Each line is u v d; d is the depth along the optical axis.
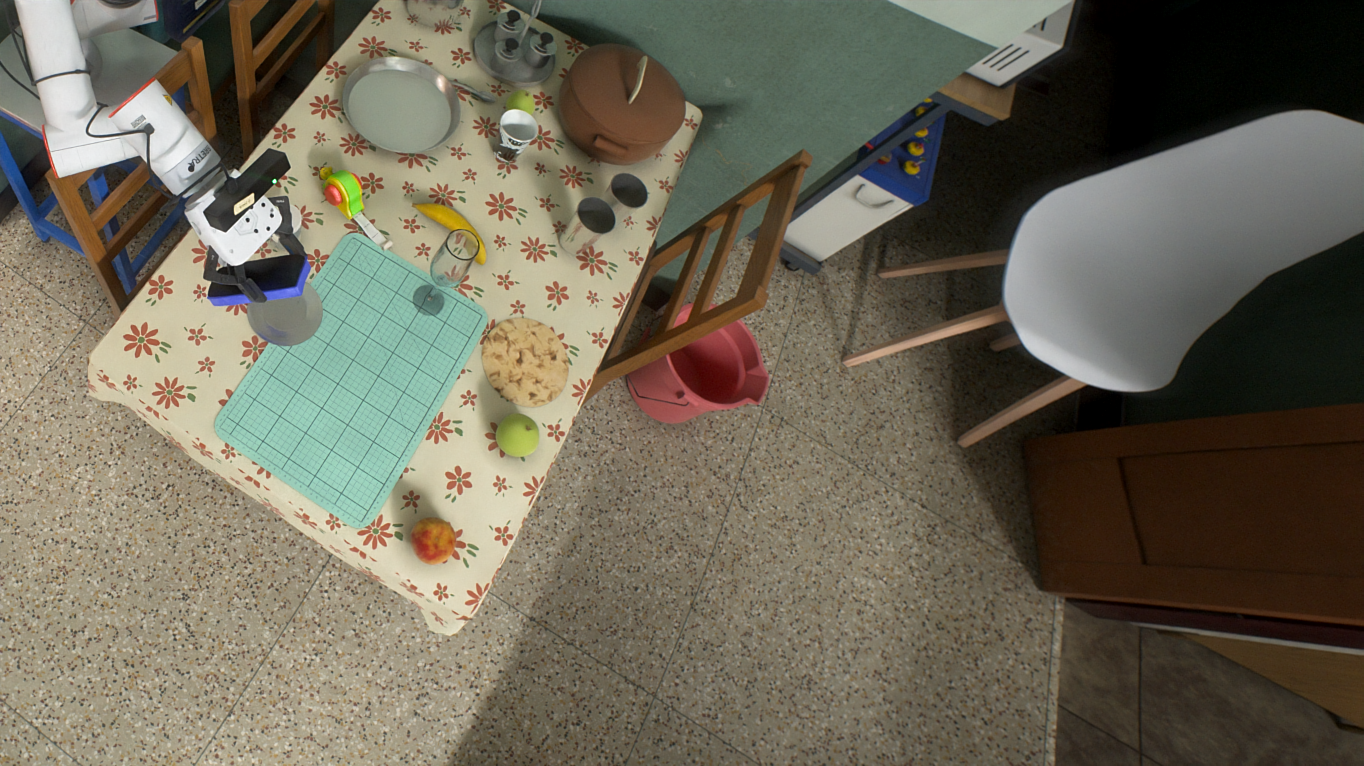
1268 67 2.104
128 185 1.338
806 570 1.754
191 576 1.757
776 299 2.094
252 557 1.779
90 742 1.587
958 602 1.719
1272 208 1.484
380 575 1.109
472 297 1.251
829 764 1.562
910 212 2.245
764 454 1.889
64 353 1.994
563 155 1.381
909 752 1.575
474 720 1.616
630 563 1.769
